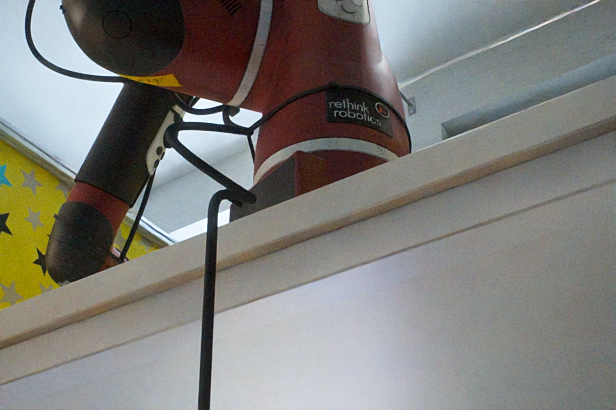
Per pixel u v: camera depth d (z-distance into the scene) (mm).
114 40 913
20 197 2128
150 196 3284
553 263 707
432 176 626
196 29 924
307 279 656
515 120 611
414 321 779
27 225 2118
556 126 591
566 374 867
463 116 2672
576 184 575
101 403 904
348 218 654
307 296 670
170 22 914
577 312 771
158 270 729
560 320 781
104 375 854
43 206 2182
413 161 641
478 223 601
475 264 707
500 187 605
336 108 797
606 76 2546
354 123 792
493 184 609
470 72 2721
